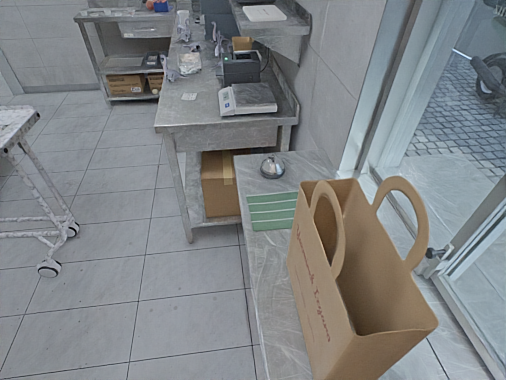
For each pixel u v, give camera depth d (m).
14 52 3.154
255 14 1.175
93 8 2.761
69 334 1.491
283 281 0.667
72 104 3.273
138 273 1.743
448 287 0.622
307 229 0.500
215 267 1.773
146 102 3.309
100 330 1.506
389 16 0.647
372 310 0.509
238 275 1.734
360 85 0.777
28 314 1.565
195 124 1.285
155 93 3.163
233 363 1.396
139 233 1.960
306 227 0.505
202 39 2.130
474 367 0.541
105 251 1.856
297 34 1.100
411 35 0.657
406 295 0.407
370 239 0.498
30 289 1.669
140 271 1.753
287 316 0.609
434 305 0.627
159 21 2.684
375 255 0.485
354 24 0.782
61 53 3.217
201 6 1.965
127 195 2.223
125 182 2.330
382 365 0.440
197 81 1.601
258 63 1.451
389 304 0.453
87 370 1.374
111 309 1.585
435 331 0.588
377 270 0.482
